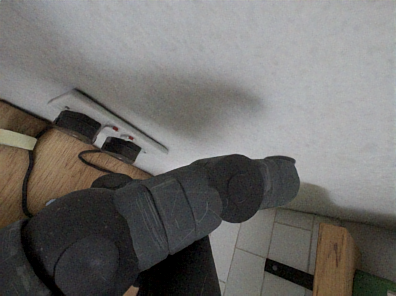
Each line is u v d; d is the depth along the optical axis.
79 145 0.429
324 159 0.198
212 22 0.104
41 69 0.207
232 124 0.191
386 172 0.185
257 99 0.148
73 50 0.161
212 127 0.209
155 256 0.051
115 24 0.124
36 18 0.142
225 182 0.062
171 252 0.055
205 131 0.222
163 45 0.128
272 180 0.073
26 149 0.365
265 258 0.424
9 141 0.309
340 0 0.080
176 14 0.106
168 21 0.111
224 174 0.062
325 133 0.160
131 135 0.272
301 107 0.141
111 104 0.232
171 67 0.144
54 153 0.396
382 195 0.233
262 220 0.464
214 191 0.059
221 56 0.122
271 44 0.105
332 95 0.123
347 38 0.091
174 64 0.140
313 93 0.126
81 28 0.136
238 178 0.064
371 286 0.227
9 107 0.350
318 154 0.193
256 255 0.436
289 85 0.126
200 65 0.134
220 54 0.121
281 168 0.077
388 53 0.092
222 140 0.230
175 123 0.227
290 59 0.109
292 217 0.432
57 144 0.400
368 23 0.084
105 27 0.129
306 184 0.276
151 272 0.065
